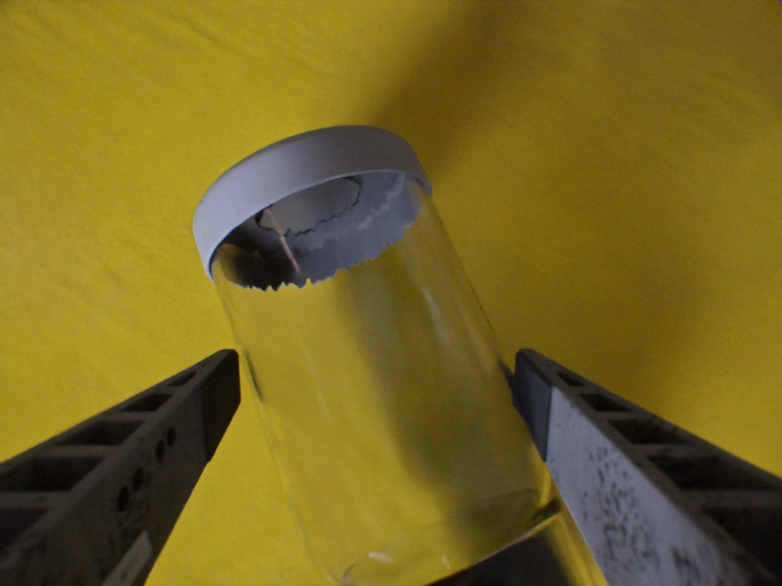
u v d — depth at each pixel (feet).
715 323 0.670
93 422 0.328
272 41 0.811
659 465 0.291
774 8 0.792
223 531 0.628
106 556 0.264
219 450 0.653
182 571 0.619
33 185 0.762
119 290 0.712
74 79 0.808
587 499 0.338
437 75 0.784
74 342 0.697
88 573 0.247
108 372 0.684
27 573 0.204
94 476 0.262
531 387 0.450
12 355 0.695
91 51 0.820
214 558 0.621
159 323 0.698
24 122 0.790
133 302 0.707
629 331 0.672
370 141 0.489
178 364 0.683
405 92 0.778
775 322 0.668
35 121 0.790
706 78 0.766
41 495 0.247
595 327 0.675
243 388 0.671
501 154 0.745
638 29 0.792
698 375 0.654
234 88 0.791
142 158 0.767
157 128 0.779
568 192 0.726
